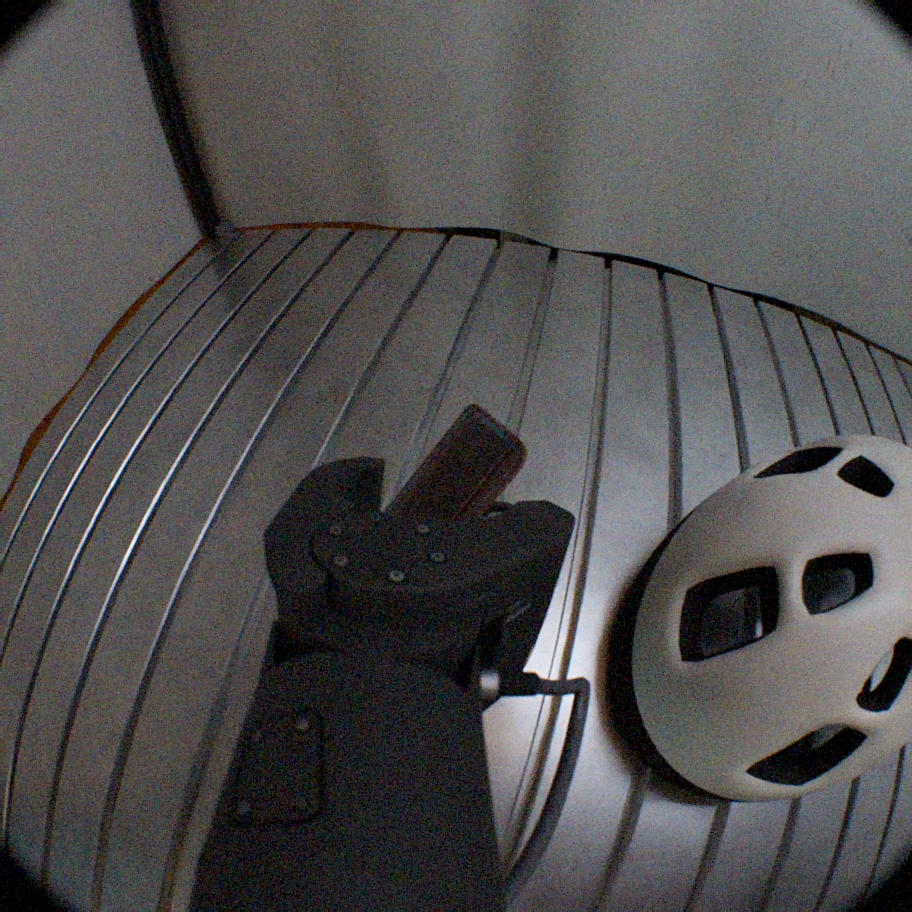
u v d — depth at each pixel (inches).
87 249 13.58
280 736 2.75
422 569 4.58
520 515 6.37
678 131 12.09
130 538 10.47
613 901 5.29
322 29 11.29
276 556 4.29
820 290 14.86
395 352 14.13
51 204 10.57
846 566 5.02
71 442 12.62
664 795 6.72
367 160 16.52
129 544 10.36
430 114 14.17
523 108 13.42
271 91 13.81
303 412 12.85
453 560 4.84
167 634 9.32
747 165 11.69
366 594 4.17
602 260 17.19
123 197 14.21
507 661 6.00
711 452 11.63
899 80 5.17
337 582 4.23
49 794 5.47
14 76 5.04
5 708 6.63
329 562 4.39
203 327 15.66
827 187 10.82
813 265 14.02
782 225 13.13
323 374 13.70
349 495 6.75
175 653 8.70
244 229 88.94
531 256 17.29
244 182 18.27
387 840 2.00
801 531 5.37
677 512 10.86
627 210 15.61
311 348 14.55
